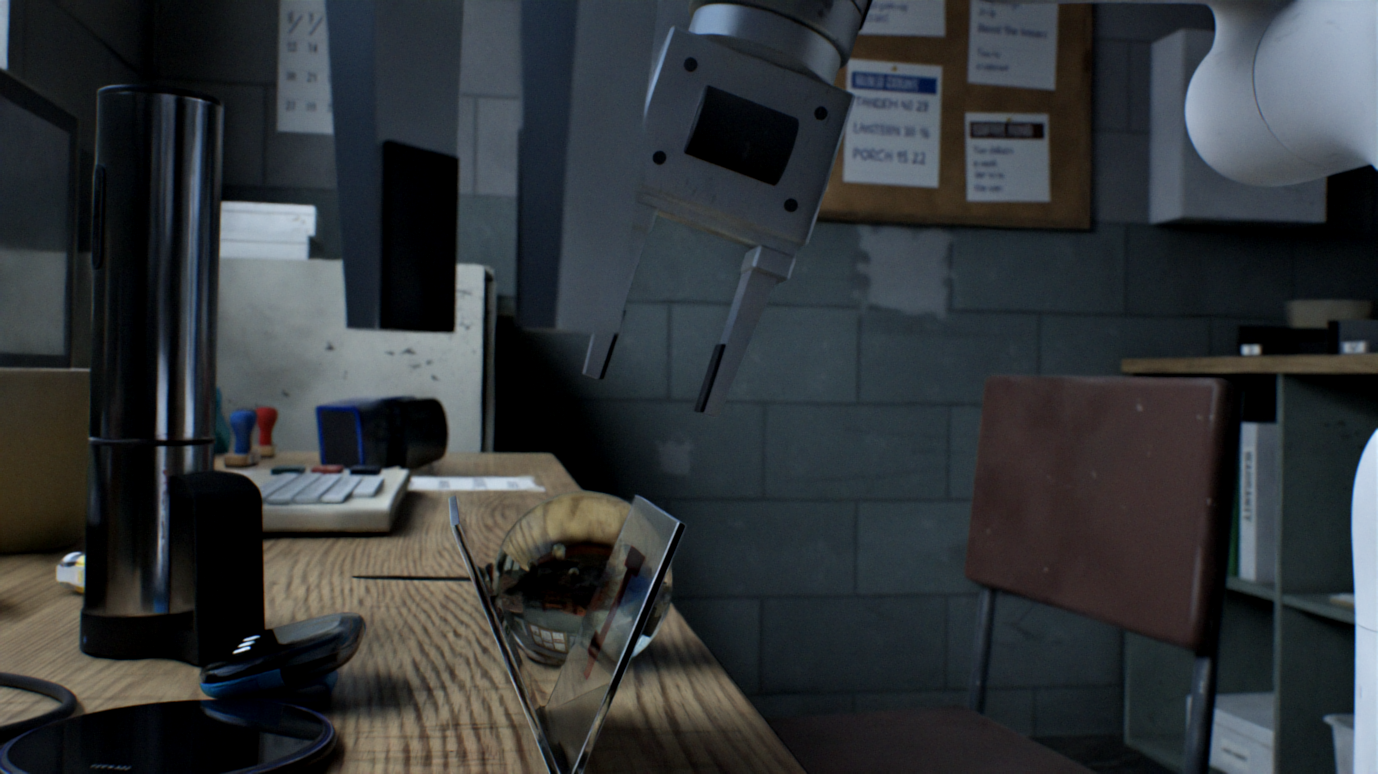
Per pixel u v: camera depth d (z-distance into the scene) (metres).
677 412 2.622
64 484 0.815
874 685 2.686
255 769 0.371
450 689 0.496
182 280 0.547
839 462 2.680
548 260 0.198
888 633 2.693
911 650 2.701
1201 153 0.621
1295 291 2.866
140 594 0.538
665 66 0.552
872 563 2.689
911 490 2.706
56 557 0.812
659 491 2.614
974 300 2.736
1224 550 1.105
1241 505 2.411
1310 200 2.728
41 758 0.376
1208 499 1.096
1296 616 2.244
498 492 1.298
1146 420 1.182
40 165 1.171
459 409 2.051
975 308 2.736
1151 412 1.176
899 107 2.700
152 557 0.539
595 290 0.206
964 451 2.727
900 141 2.699
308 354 2.013
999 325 2.745
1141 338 2.801
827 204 2.670
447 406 2.048
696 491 2.627
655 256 2.619
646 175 0.549
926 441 2.713
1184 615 1.099
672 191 0.551
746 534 2.643
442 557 0.843
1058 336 2.767
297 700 0.469
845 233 2.689
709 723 0.454
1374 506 0.603
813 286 2.675
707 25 0.555
